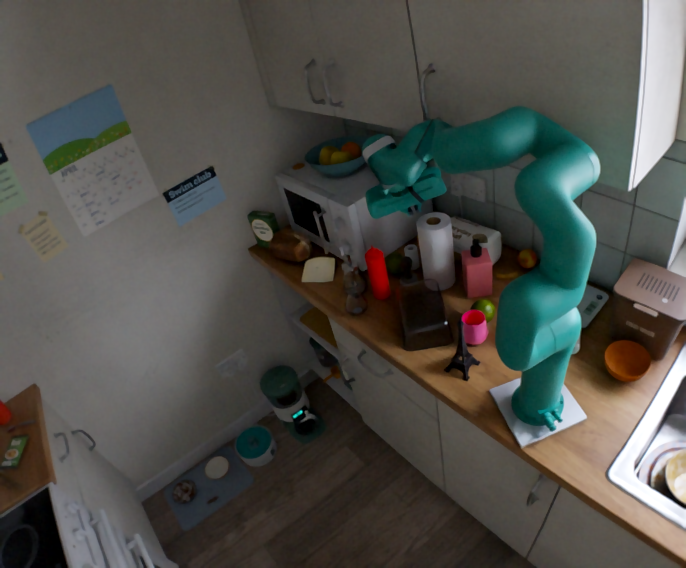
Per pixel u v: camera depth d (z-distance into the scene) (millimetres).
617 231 1062
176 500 1809
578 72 636
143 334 1592
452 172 767
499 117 654
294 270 1574
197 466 1984
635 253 1046
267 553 1593
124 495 1562
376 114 1121
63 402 1452
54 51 1030
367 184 1403
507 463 1009
